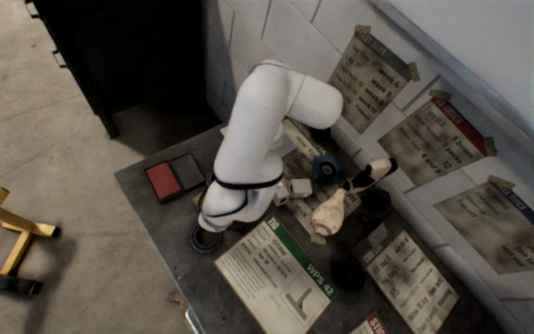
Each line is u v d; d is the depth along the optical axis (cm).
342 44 75.2
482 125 56.9
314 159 86.6
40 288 112.3
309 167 85.4
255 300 62.6
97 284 118.1
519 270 64.4
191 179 73.4
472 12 48.5
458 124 60.4
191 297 59.9
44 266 116.4
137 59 127.7
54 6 85.9
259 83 34.7
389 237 79.6
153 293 121.8
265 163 42.6
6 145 137.2
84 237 125.8
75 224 127.5
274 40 97.3
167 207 68.3
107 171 143.8
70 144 145.9
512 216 60.2
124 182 68.7
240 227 68.7
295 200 78.4
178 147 77.5
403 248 79.0
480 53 50.5
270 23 94.7
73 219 128.4
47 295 111.8
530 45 44.1
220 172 42.5
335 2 70.8
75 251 122.1
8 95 150.7
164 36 126.9
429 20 54.7
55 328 107.2
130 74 132.2
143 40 121.6
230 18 112.8
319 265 70.7
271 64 40.1
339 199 71.7
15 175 131.3
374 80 72.2
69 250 121.7
